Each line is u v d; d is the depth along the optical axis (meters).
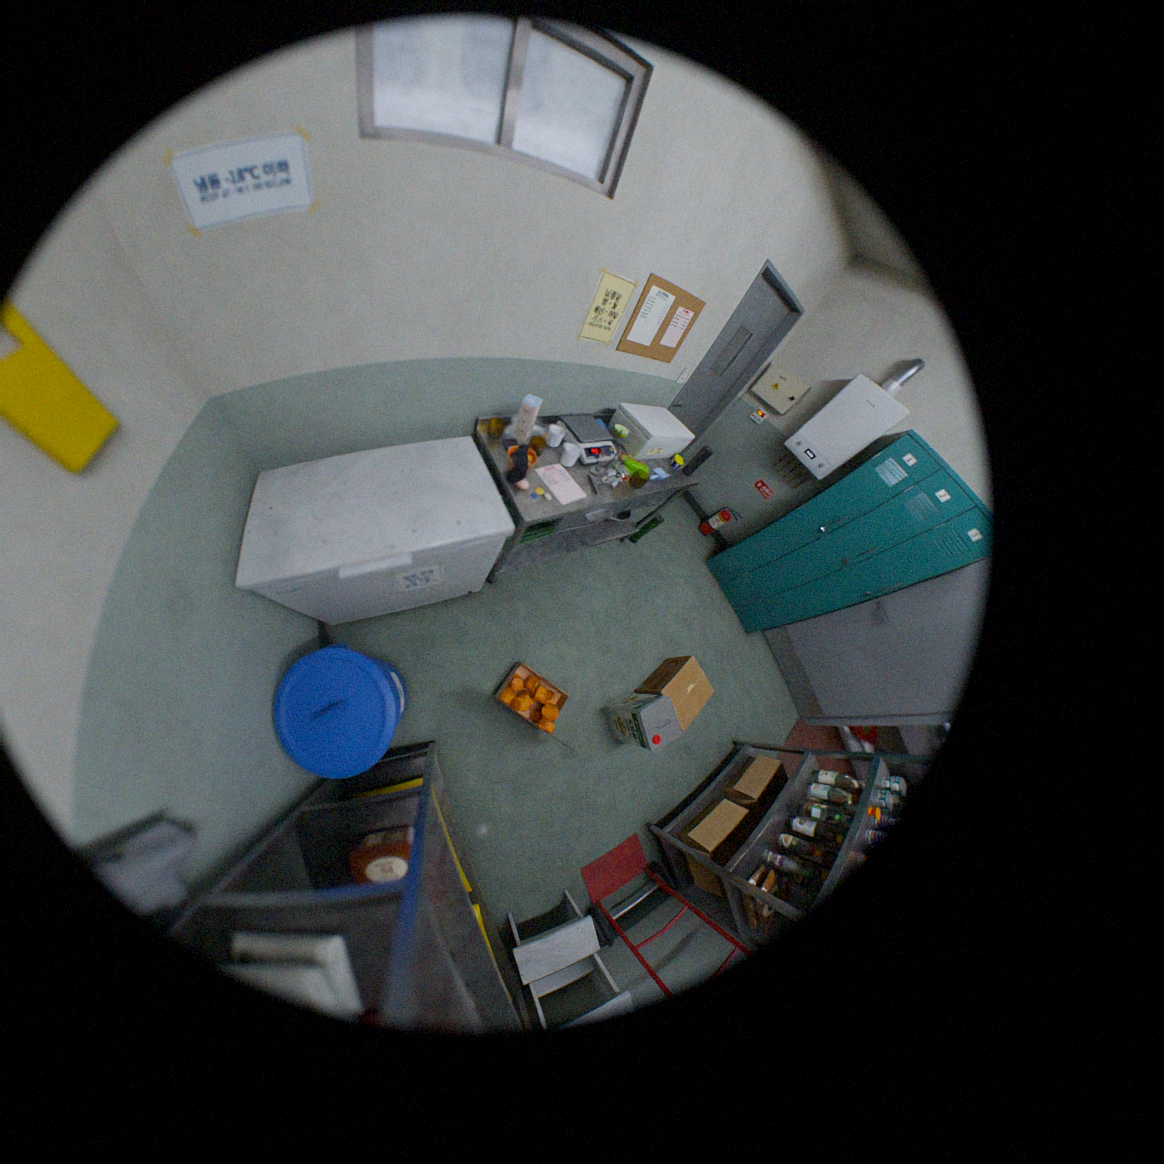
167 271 0.289
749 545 1.480
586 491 1.008
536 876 0.672
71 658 0.155
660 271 0.648
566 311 0.777
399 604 1.282
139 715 0.234
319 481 0.873
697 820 0.687
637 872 0.639
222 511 0.669
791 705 1.138
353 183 0.318
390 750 1.012
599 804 0.896
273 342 0.584
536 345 0.889
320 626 1.264
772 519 1.502
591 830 0.812
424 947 0.147
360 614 1.252
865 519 0.690
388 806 0.538
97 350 0.215
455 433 1.198
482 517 0.859
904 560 0.491
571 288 0.697
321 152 0.238
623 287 0.706
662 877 0.551
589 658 1.387
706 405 1.646
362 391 0.857
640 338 0.924
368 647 1.304
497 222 0.479
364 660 0.772
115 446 0.290
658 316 0.827
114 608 0.257
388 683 0.743
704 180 0.334
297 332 0.592
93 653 0.194
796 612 1.125
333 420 0.916
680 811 0.826
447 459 1.003
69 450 0.179
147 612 0.330
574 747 1.087
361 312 0.617
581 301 0.747
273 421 0.809
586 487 1.022
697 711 1.002
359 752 0.603
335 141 0.227
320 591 0.839
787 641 1.296
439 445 1.047
